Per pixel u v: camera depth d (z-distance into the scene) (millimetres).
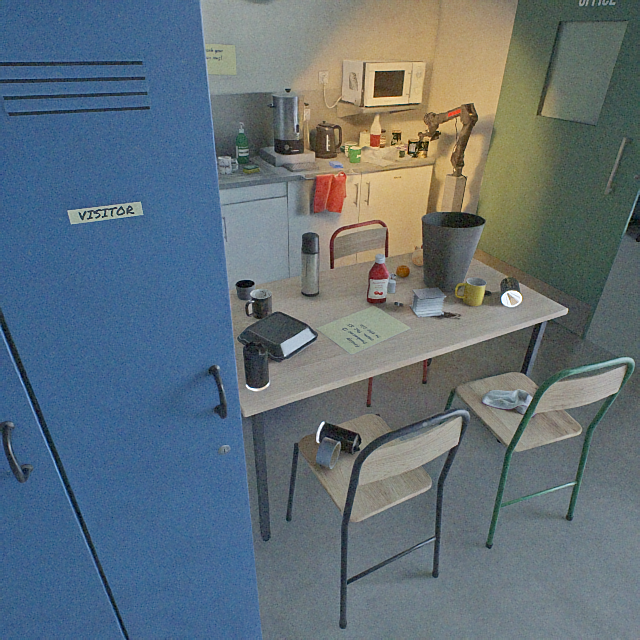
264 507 1739
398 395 2597
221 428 889
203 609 1143
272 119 3394
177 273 701
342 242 2476
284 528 1900
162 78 573
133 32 539
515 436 1594
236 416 891
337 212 3239
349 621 1608
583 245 2917
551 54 2830
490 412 1828
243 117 3297
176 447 861
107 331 695
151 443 831
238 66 3137
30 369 671
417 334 1768
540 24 2846
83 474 797
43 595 887
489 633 1583
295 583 1714
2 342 636
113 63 544
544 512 1981
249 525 1068
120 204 619
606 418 2467
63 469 776
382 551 1823
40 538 821
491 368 2816
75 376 706
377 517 1948
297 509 1975
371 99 3237
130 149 594
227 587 1144
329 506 1990
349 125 3685
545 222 3120
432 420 1244
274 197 3297
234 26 3016
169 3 541
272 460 2196
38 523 804
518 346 3016
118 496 855
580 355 2941
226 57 3075
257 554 1806
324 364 1603
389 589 1700
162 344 747
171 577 1031
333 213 3331
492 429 1752
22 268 604
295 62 3288
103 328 690
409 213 3641
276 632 1576
